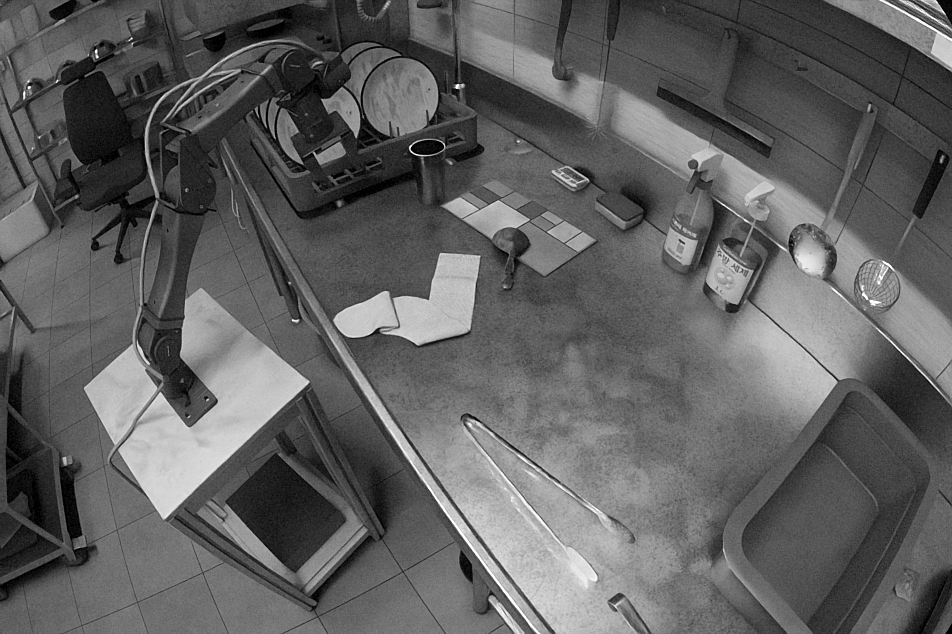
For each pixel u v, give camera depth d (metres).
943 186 0.439
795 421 0.695
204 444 0.736
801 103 0.609
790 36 0.559
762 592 0.415
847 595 0.437
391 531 1.448
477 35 1.245
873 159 0.537
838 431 0.626
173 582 1.281
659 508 0.624
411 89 1.232
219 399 0.795
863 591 0.412
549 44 1.041
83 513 1.403
